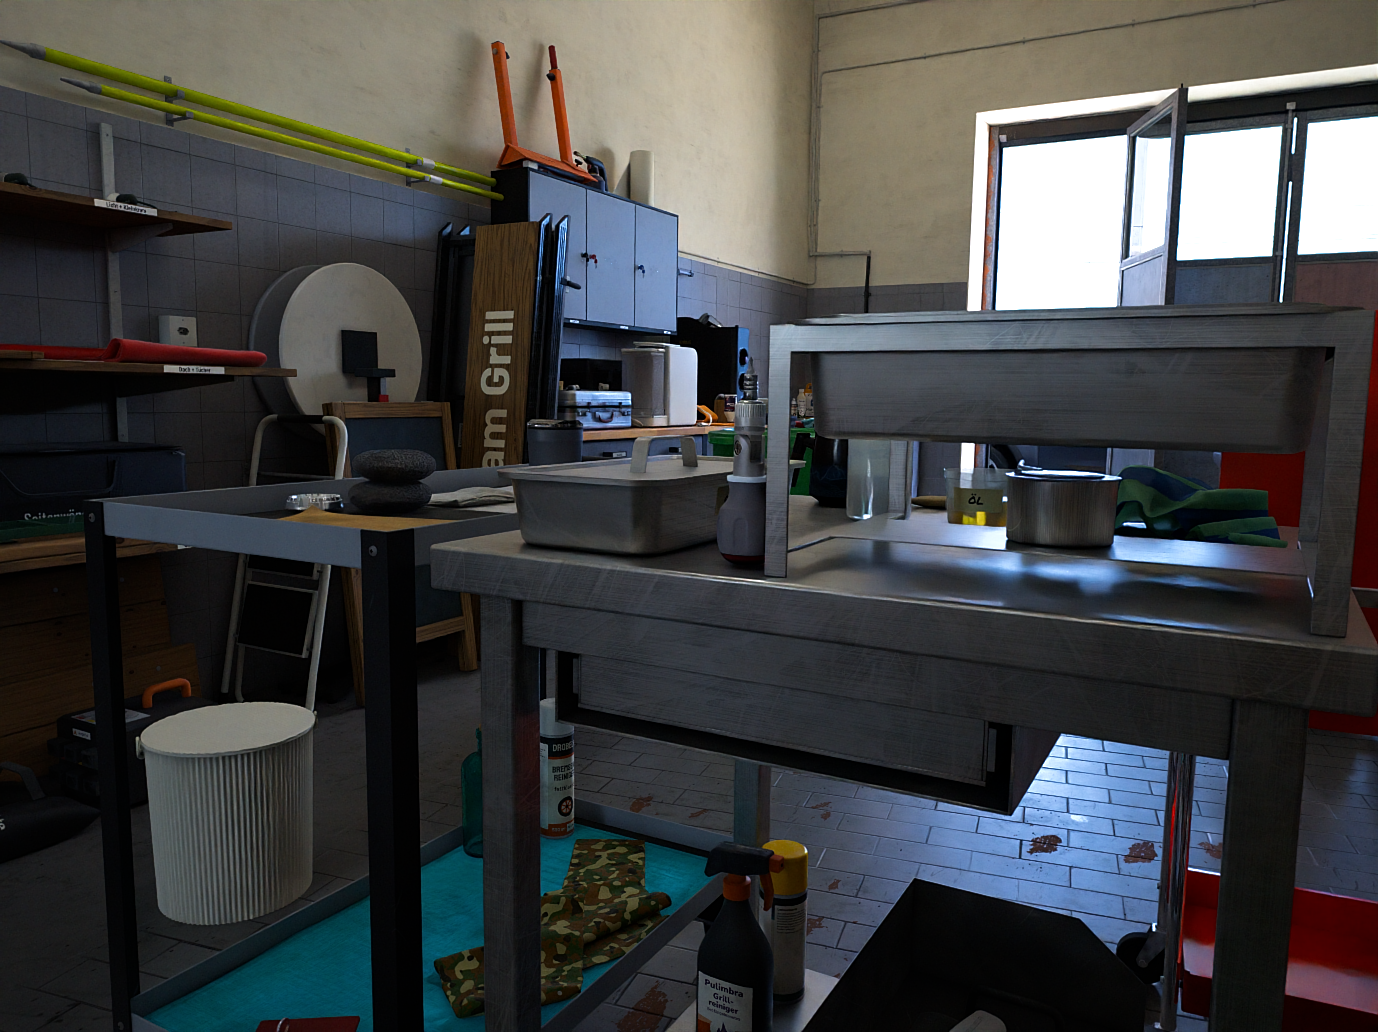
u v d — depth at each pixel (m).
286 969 1.378
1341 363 0.569
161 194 2.936
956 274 6.564
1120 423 0.642
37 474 2.394
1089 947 1.247
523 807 0.925
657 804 2.454
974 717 0.710
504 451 3.694
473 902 1.566
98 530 1.152
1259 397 0.602
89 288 2.775
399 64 3.697
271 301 3.256
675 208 5.461
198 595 3.128
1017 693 0.694
